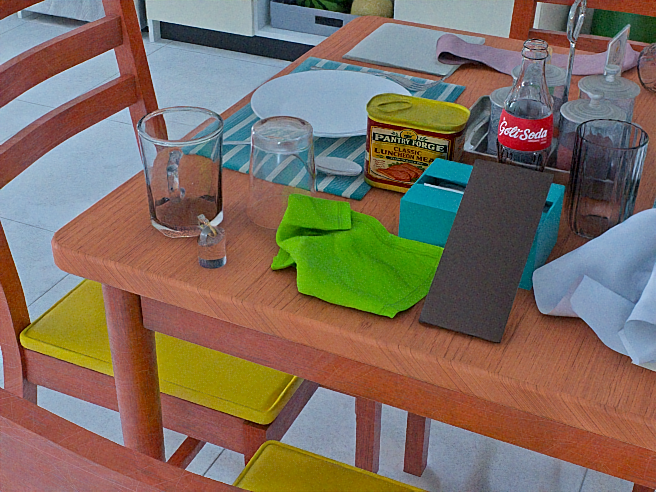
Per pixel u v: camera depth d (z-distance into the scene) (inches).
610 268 32.83
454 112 39.14
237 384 47.96
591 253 32.78
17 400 20.45
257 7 129.22
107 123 115.76
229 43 135.74
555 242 36.89
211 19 132.05
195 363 49.21
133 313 38.59
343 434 71.17
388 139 38.91
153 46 137.45
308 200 36.59
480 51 53.40
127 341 39.19
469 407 33.59
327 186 40.33
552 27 121.20
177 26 138.03
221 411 48.02
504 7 114.34
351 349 32.33
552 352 31.33
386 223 38.10
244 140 43.90
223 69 130.41
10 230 94.87
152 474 18.70
